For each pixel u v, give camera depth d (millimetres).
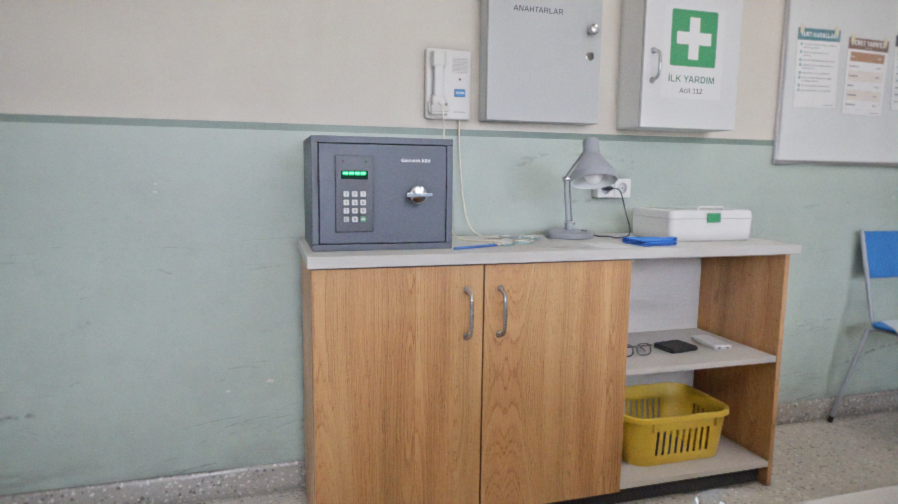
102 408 1813
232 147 1824
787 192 2438
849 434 2480
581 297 1736
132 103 1734
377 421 1608
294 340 1951
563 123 2077
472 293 1608
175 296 1832
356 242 1622
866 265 2507
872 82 2476
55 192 1707
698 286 2346
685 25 2042
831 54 2399
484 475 1720
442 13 1953
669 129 2150
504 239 1958
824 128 2438
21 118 1662
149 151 1762
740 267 2142
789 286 2502
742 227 2002
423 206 1662
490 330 1668
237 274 1875
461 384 1664
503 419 1714
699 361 1936
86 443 1813
